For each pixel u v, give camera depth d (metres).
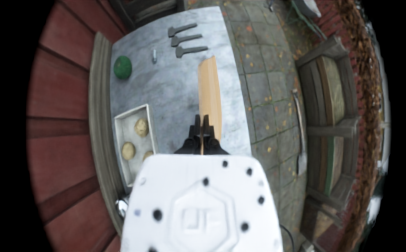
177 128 0.382
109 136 0.333
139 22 0.523
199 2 1.211
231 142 0.396
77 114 0.184
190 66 0.383
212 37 0.389
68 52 0.107
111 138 0.344
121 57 0.294
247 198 0.057
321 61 0.822
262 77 1.280
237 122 0.398
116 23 0.380
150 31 0.368
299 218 1.379
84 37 0.170
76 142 0.173
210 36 0.388
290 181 1.334
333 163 0.811
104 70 0.310
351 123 0.596
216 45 0.390
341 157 0.922
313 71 1.014
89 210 0.163
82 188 0.169
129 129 0.364
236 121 0.397
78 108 0.189
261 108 1.281
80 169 0.173
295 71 1.332
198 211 0.051
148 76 0.371
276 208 1.318
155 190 0.057
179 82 0.381
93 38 0.235
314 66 0.971
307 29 1.390
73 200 0.116
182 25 0.379
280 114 1.305
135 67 0.366
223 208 0.054
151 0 0.418
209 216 0.050
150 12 0.538
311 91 1.140
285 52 1.315
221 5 1.236
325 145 0.975
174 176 0.066
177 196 0.056
